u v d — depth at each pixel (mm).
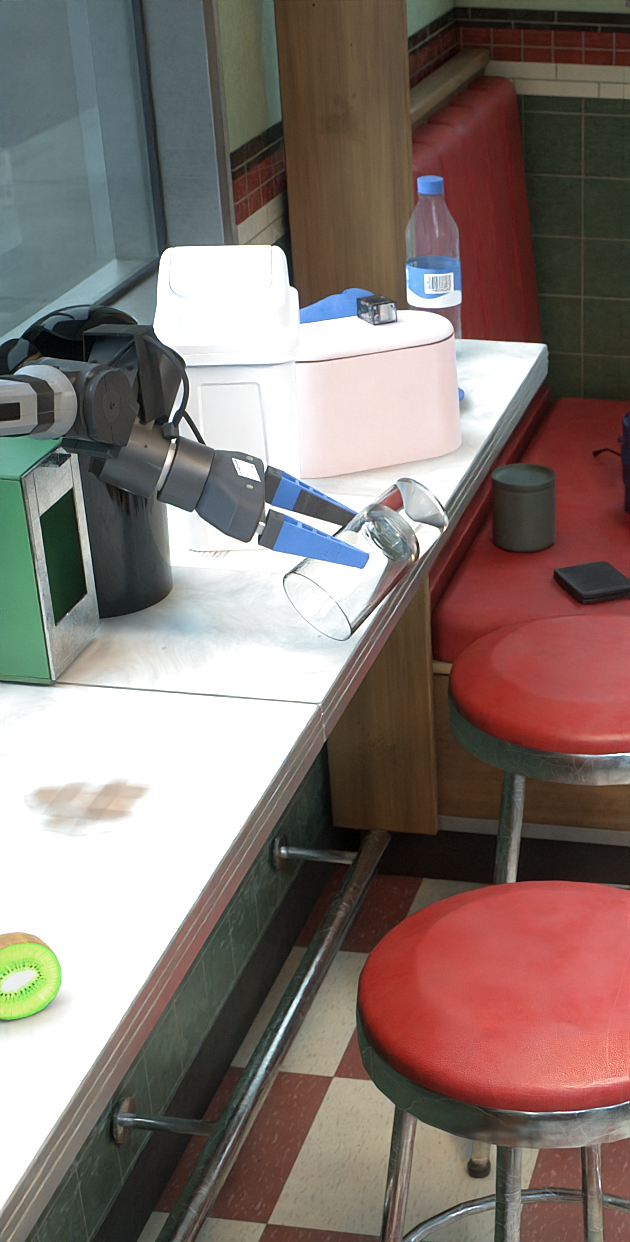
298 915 3003
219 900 1419
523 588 2993
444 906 1878
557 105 3529
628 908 1864
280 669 1693
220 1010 2676
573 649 2347
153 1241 2431
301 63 2506
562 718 2219
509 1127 1674
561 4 3443
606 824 3053
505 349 2491
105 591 1763
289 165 2575
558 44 3476
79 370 1516
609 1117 1677
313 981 2558
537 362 2456
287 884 2934
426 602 2875
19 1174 1126
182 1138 2564
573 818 3056
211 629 1761
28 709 1622
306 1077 2716
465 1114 1679
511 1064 1671
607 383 3780
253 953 2795
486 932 1823
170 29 2318
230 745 1574
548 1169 2559
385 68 2495
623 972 1771
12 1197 1112
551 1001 1731
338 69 2504
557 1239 2446
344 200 2588
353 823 3090
